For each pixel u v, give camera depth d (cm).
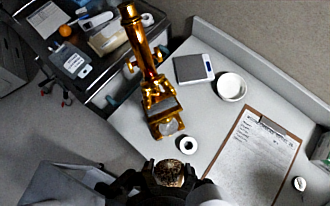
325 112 48.6
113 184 19.2
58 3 77.7
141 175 22.6
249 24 48.8
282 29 42.4
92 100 62.9
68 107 158.8
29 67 177.2
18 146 147.9
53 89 166.1
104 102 70.1
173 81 62.5
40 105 161.0
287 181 49.5
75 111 157.1
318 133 53.8
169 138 55.9
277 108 57.5
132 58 64.6
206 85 61.4
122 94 77.6
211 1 52.0
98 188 104.7
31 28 73.2
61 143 147.6
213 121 57.1
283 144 52.9
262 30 47.2
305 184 47.8
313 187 48.3
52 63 65.5
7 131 153.3
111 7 74.1
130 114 59.1
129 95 67.1
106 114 75.8
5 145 148.7
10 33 177.3
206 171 51.7
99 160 141.7
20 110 160.2
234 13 49.6
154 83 34.2
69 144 147.0
